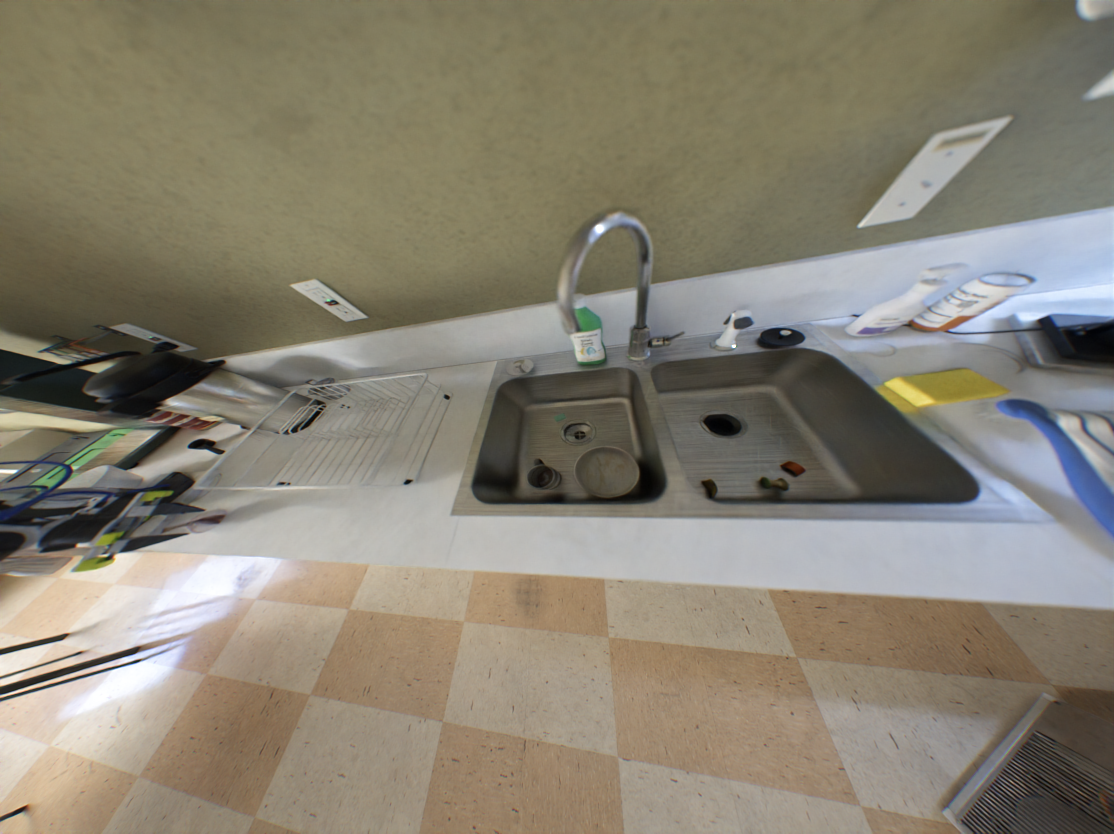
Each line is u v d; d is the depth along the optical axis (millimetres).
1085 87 249
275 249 408
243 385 556
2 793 904
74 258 423
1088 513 268
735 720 688
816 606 798
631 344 529
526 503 405
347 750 800
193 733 906
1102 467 288
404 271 447
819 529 306
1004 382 376
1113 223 356
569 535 359
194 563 1386
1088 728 538
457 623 961
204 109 263
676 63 235
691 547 320
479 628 937
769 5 208
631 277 458
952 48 228
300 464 578
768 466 520
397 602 1051
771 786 615
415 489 467
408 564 379
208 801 789
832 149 293
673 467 391
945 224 371
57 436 1429
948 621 725
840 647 734
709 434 595
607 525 358
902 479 384
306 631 1049
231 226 374
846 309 513
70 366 401
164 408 485
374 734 811
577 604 925
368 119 270
